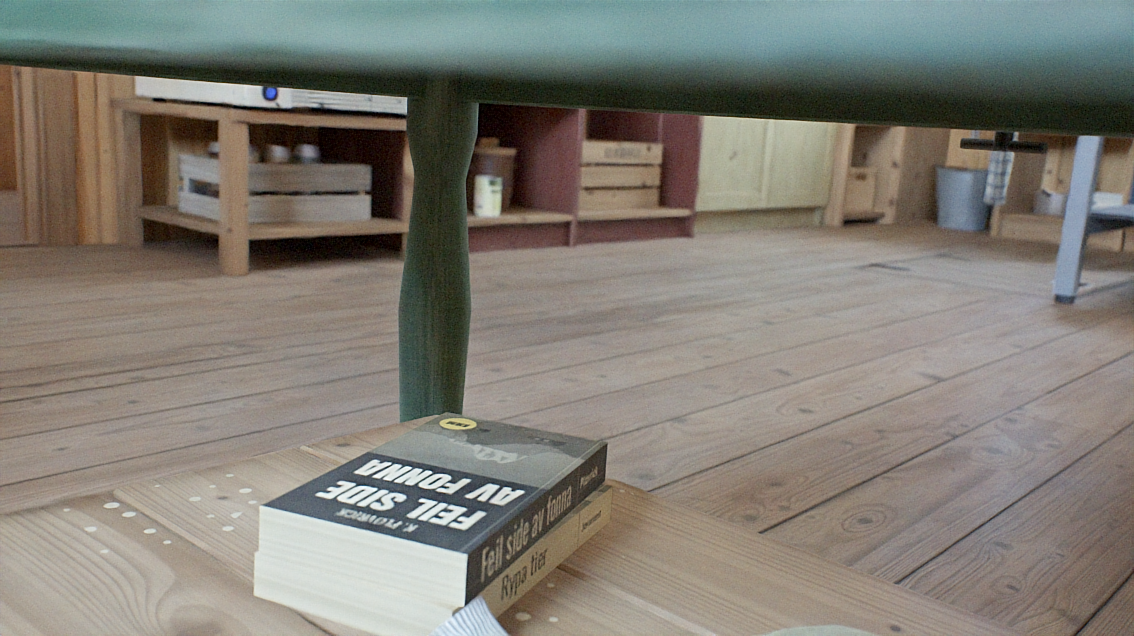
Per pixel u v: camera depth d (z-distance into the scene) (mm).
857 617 504
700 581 532
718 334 1943
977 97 503
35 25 232
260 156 2638
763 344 1879
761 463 1210
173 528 559
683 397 1478
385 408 1330
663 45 117
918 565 953
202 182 2716
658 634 474
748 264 2972
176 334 1660
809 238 3809
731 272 2785
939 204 4680
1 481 1012
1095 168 2560
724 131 3676
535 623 476
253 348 1601
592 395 1457
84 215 2505
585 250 3047
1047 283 2975
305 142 2847
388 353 1625
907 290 2664
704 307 2222
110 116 2510
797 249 3429
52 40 227
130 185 2504
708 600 511
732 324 2051
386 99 2556
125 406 1271
